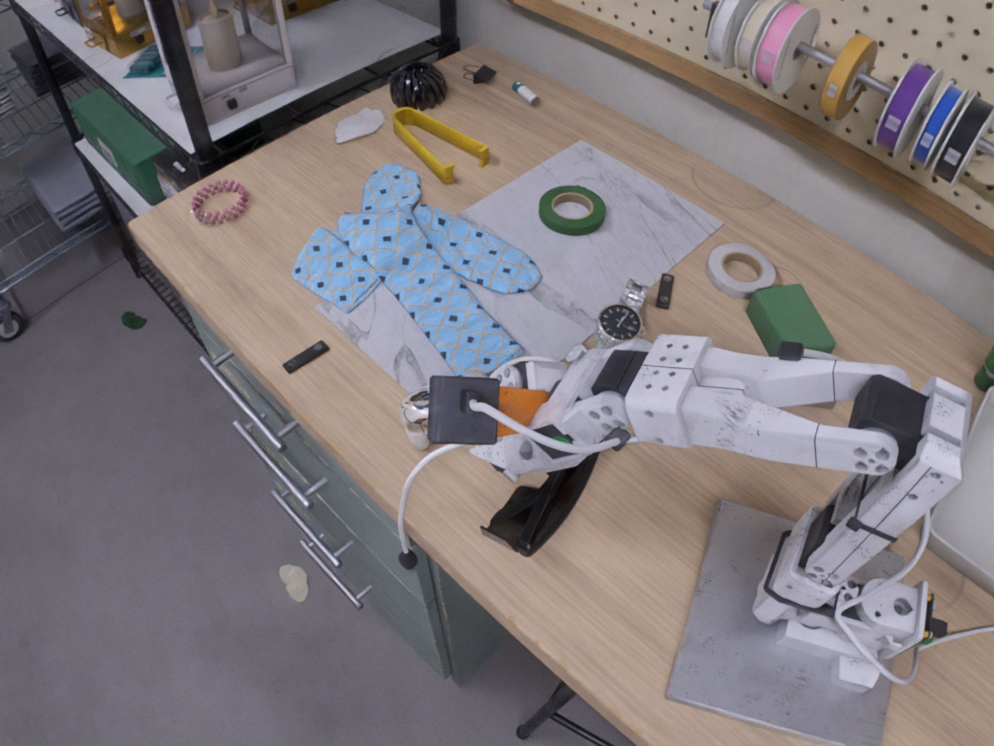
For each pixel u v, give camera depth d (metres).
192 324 1.818
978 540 0.524
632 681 0.466
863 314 0.682
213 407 1.660
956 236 0.644
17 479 1.511
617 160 0.816
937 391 0.289
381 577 0.966
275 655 1.309
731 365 0.345
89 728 1.183
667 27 0.730
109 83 0.946
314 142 0.831
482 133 0.845
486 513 0.544
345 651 1.323
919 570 0.513
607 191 0.779
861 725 0.429
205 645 1.310
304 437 0.754
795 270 0.716
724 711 0.440
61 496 1.492
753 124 0.756
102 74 0.957
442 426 0.368
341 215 0.690
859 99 0.617
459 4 0.977
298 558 1.438
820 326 0.623
